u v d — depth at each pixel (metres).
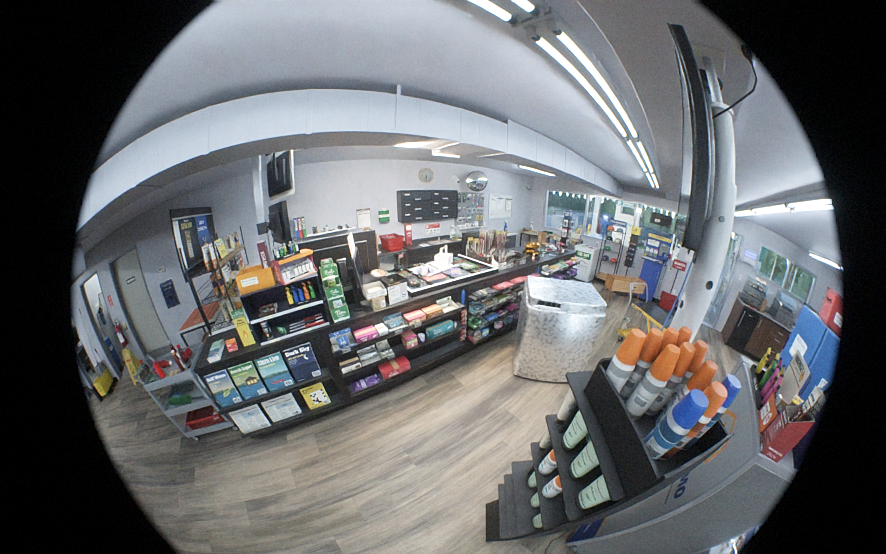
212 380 0.851
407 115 0.932
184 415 0.983
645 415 0.338
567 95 0.808
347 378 1.625
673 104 0.380
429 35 0.422
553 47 0.399
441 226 4.275
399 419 1.715
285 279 1.123
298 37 0.254
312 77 0.545
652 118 0.579
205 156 0.430
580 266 4.644
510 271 2.446
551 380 2.064
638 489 0.182
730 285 2.220
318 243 1.516
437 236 4.287
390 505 1.010
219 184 1.639
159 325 1.384
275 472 0.999
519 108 1.122
